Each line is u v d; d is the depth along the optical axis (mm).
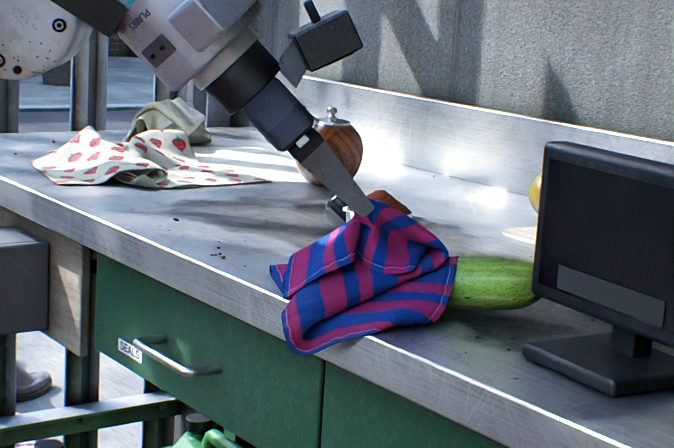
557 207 951
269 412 1190
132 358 1409
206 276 1167
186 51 959
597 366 891
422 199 1575
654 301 867
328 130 1599
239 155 1839
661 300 861
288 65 1003
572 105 1604
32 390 3292
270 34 2142
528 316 1059
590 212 920
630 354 917
